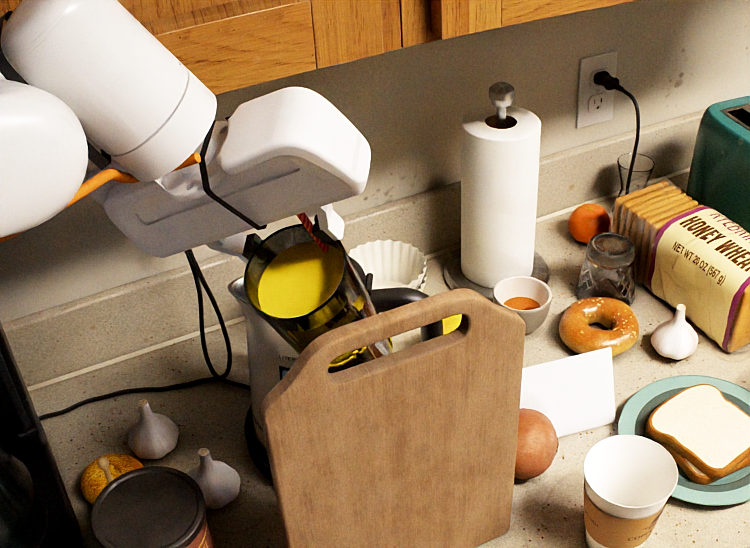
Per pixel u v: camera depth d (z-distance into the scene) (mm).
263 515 892
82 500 913
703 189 1220
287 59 648
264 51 636
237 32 619
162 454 944
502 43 1144
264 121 538
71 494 920
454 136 1190
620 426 943
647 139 1337
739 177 1135
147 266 1079
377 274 1176
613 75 1257
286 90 546
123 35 484
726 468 854
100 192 616
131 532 710
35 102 419
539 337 1099
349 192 562
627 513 748
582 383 949
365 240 1188
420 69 1109
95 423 1012
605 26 1207
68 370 1078
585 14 1180
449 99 1154
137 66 493
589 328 1057
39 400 1047
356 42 666
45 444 928
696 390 954
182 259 1097
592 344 1039
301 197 573
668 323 1035
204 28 605
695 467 875
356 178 550
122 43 483
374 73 1082
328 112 546
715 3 1281
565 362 939
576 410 955
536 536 850
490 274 1154
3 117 405
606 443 809
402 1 688
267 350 845
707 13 1285
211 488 877
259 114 547
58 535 821
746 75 1401
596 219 1227
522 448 870
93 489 890
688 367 1035
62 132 427
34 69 466
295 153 526
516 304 1111
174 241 633
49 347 1048
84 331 1060
